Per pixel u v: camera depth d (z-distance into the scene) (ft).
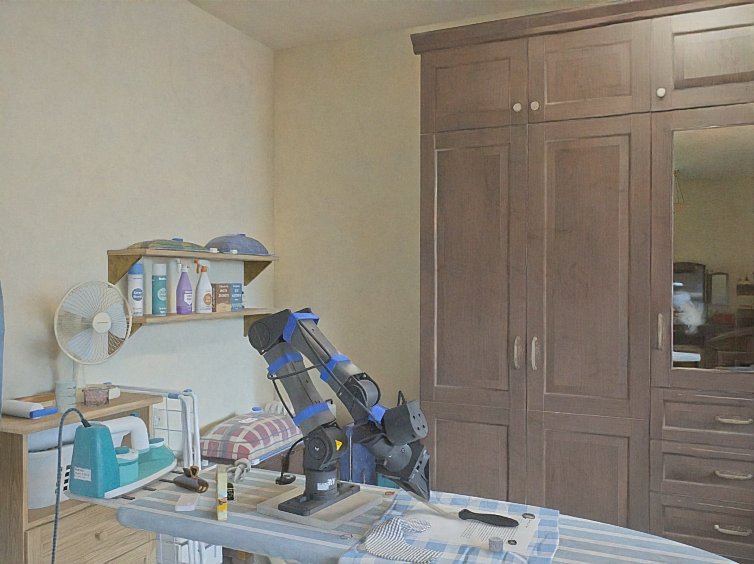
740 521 8.346
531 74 9.391
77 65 9.185
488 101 9.658
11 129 8.277
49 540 7.240
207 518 4.234
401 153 12.497
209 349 11.818
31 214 8.539
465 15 11.838
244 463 5.161
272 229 13.648
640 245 8.804
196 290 10.745
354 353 12.930
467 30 9.634
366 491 4.780
